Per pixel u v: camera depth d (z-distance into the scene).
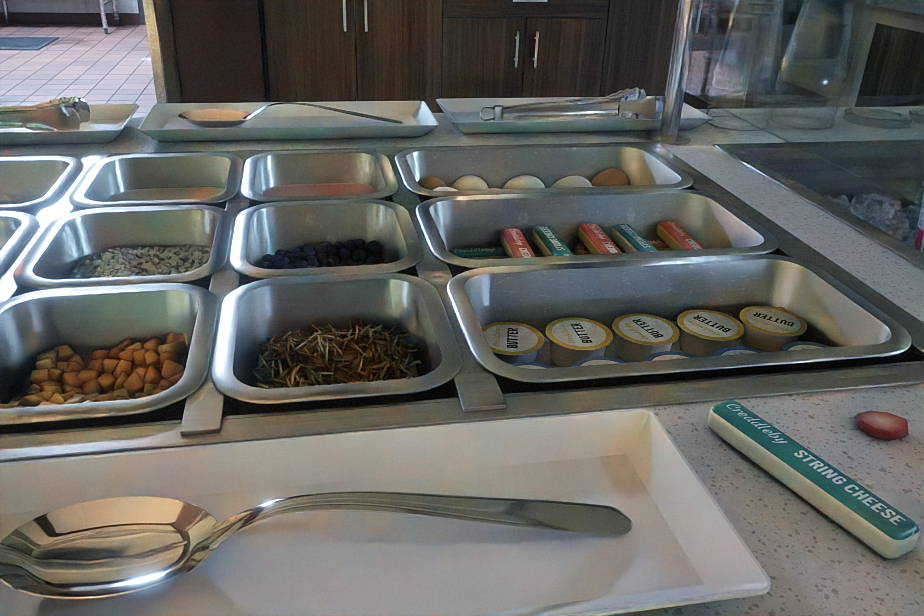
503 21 3.647
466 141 1.024
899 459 0.454
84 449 0.436
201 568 0.356
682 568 0.366
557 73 3.805
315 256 0.751
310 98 3.643
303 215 0.776
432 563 0.364
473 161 0.969
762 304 0.704
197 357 0.514
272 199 0.784
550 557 0.369
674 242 0.798
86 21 7.429
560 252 0.751
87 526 0.367
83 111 1.013
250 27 3.401
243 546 0.369
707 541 0.373
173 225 0.756
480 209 0.808
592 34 3.750
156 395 0.474
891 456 0.456
